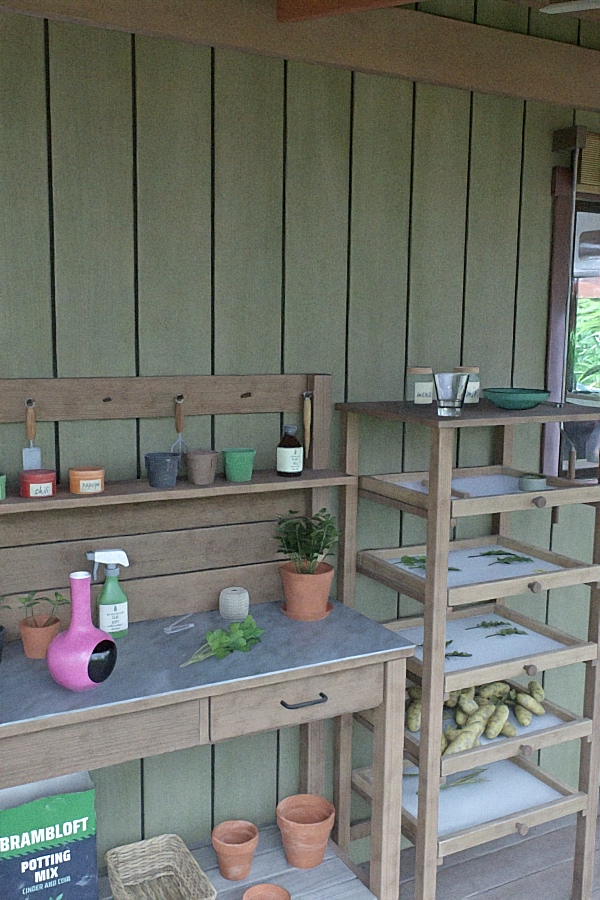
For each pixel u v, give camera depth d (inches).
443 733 95.52
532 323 108.68
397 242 97.96
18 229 79.04
